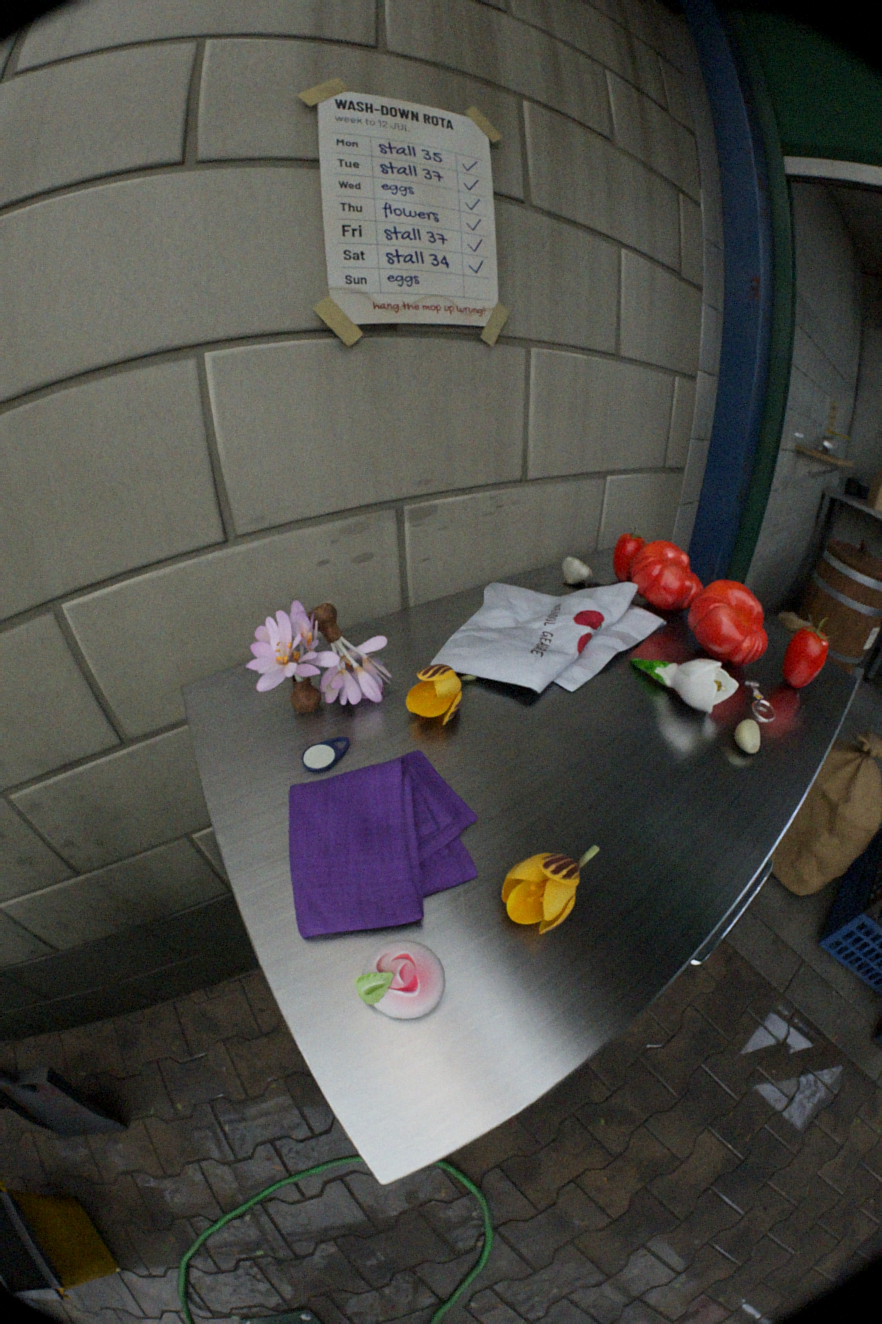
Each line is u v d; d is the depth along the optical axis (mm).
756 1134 399
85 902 520
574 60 177
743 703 400
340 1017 199
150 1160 419
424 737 387
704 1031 674
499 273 387
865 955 655
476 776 349
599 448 619
